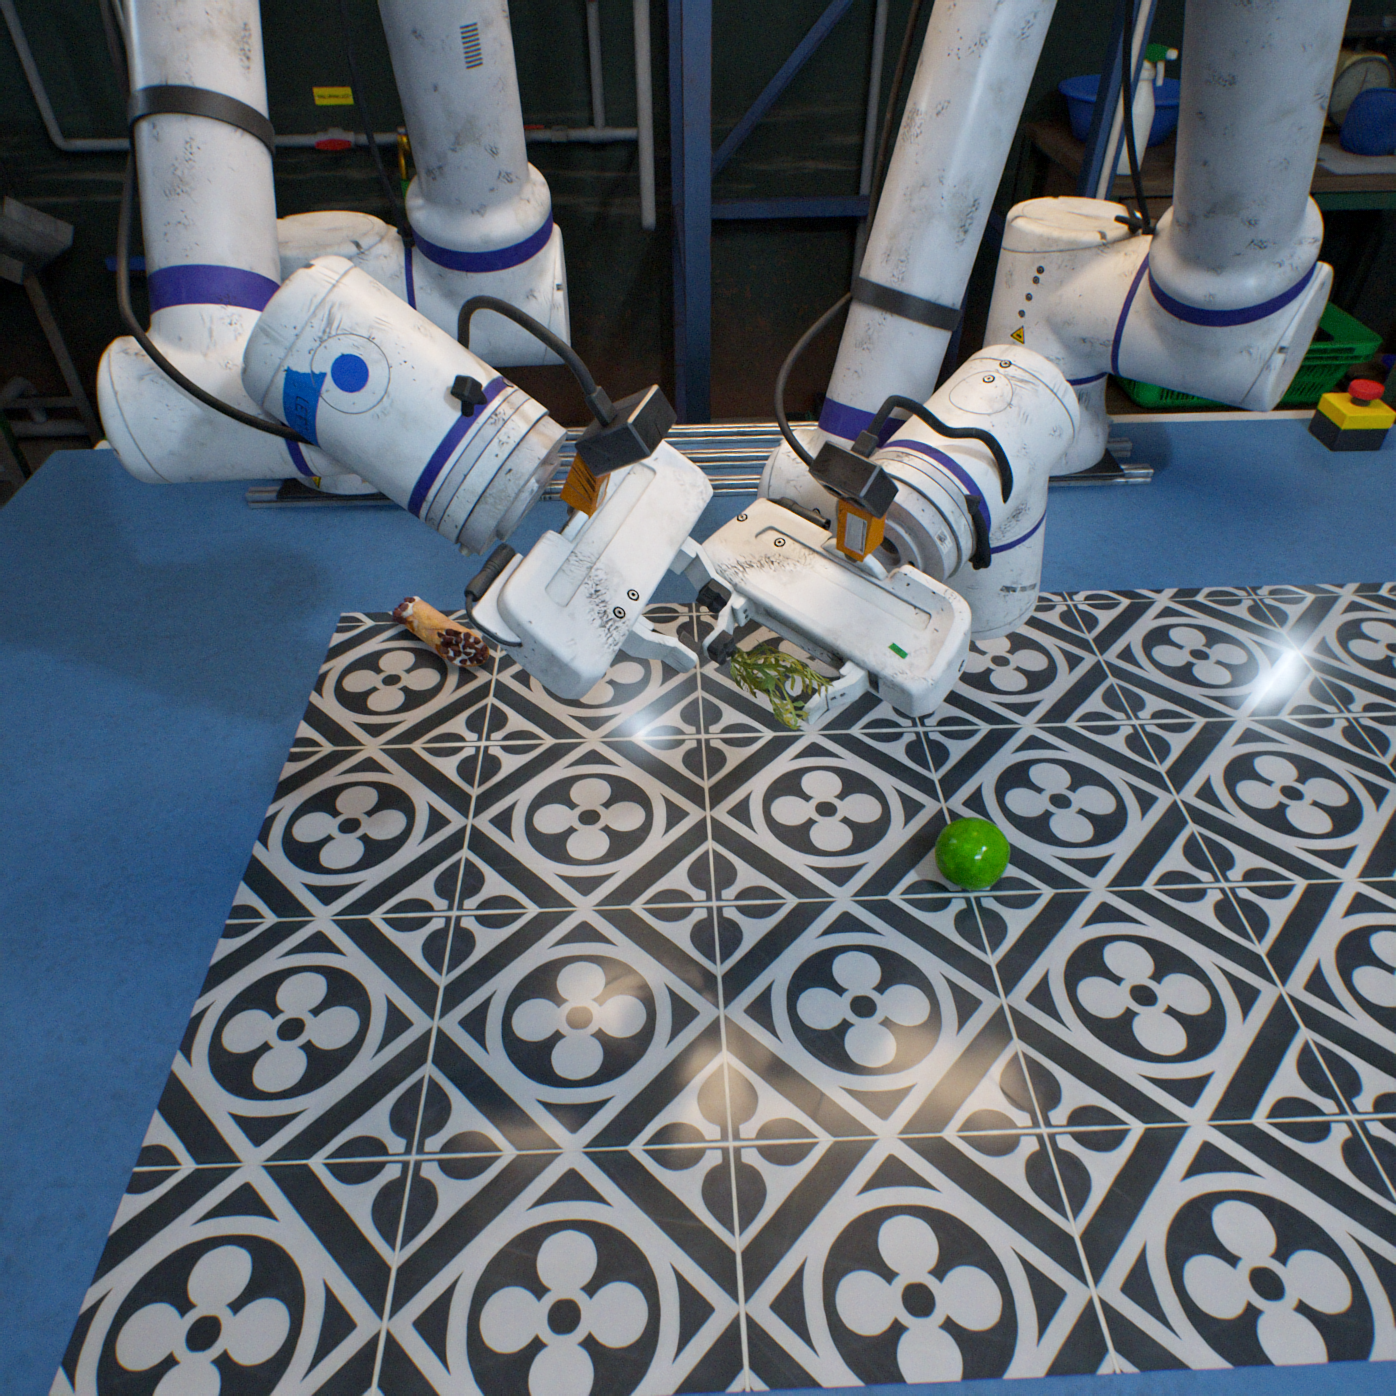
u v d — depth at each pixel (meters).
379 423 0.568
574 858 0.856
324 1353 0.581
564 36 2.407
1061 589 1.149
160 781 0.930
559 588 0.589
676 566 0.672
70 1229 0.634
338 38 2.387
